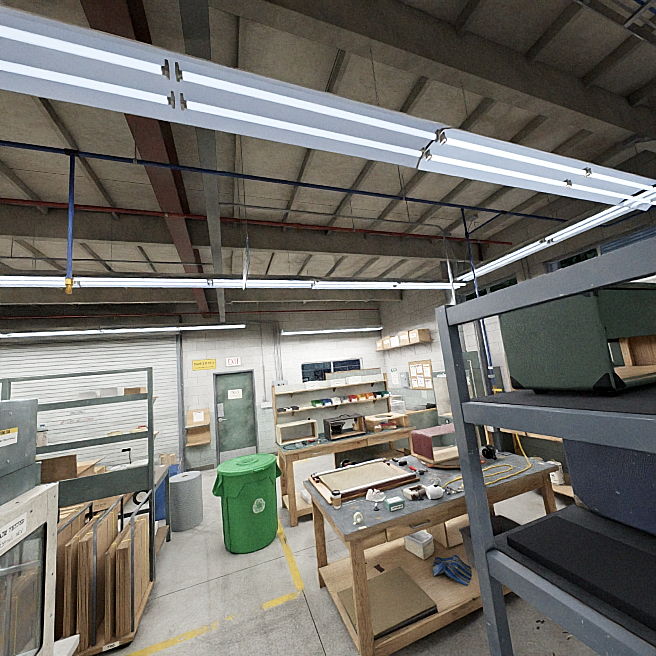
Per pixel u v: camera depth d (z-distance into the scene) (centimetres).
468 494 76.9
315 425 411.5
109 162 242.6
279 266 507.9
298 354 728.4
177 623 221.5
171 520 366.1
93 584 207.9
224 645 198.7
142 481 284.3
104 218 304.6
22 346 541.1
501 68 176.9
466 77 167.0
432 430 275.2
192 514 371.8
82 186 266.8
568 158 169.1
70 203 147.7
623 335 65.8
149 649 201.6
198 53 118.5
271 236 365.8
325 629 202.8
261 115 126.1
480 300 70.7
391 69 190.8
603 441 48.7
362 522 178.9
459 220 401.9
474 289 517.6
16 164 234.8
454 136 148.5
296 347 729.7
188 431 614.9
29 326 523.2
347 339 782.4
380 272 596.9
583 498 83.7
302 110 125.9
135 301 515.0
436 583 213.6
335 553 286.6
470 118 232.8
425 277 631.1
